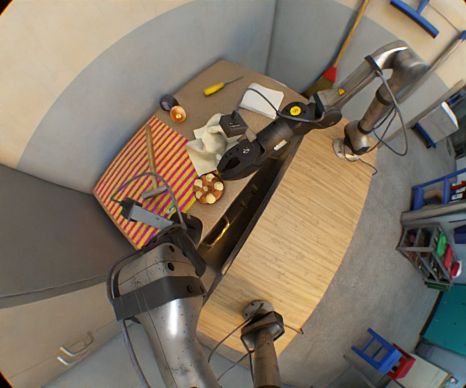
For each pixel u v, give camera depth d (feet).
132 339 2.252
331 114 0.967
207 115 1.891
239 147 1.288
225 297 1.546
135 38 0.983
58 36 0.387
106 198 1.678
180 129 1.854
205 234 1.590
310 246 1.649
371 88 2.185
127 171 1.748
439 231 2.632
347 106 2.975
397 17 0.761
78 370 0.793
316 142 1.918
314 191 1.780
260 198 4.525
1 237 0.277
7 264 0.249
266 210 1.743
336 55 2.144
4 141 0.411
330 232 1.676
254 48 2.577
